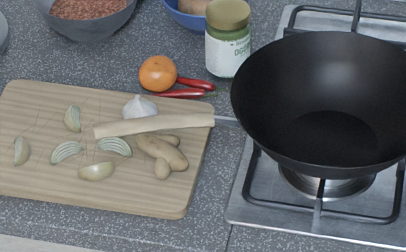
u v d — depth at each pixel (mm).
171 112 1476
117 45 1618
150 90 1512
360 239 1312
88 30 1554
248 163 1415
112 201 1353
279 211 1350
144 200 1353
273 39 1621
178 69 1573
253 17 1663
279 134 1382
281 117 1398
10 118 1474
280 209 1353
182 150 1419
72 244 1368
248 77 1369
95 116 1473
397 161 1253
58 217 1359
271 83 1401
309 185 1377
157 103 1490
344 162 1347
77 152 1419
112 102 1494
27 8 1694
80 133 1448
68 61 1593
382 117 1387
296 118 1410
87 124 1461
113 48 1613
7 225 1370
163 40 1625
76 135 1446
